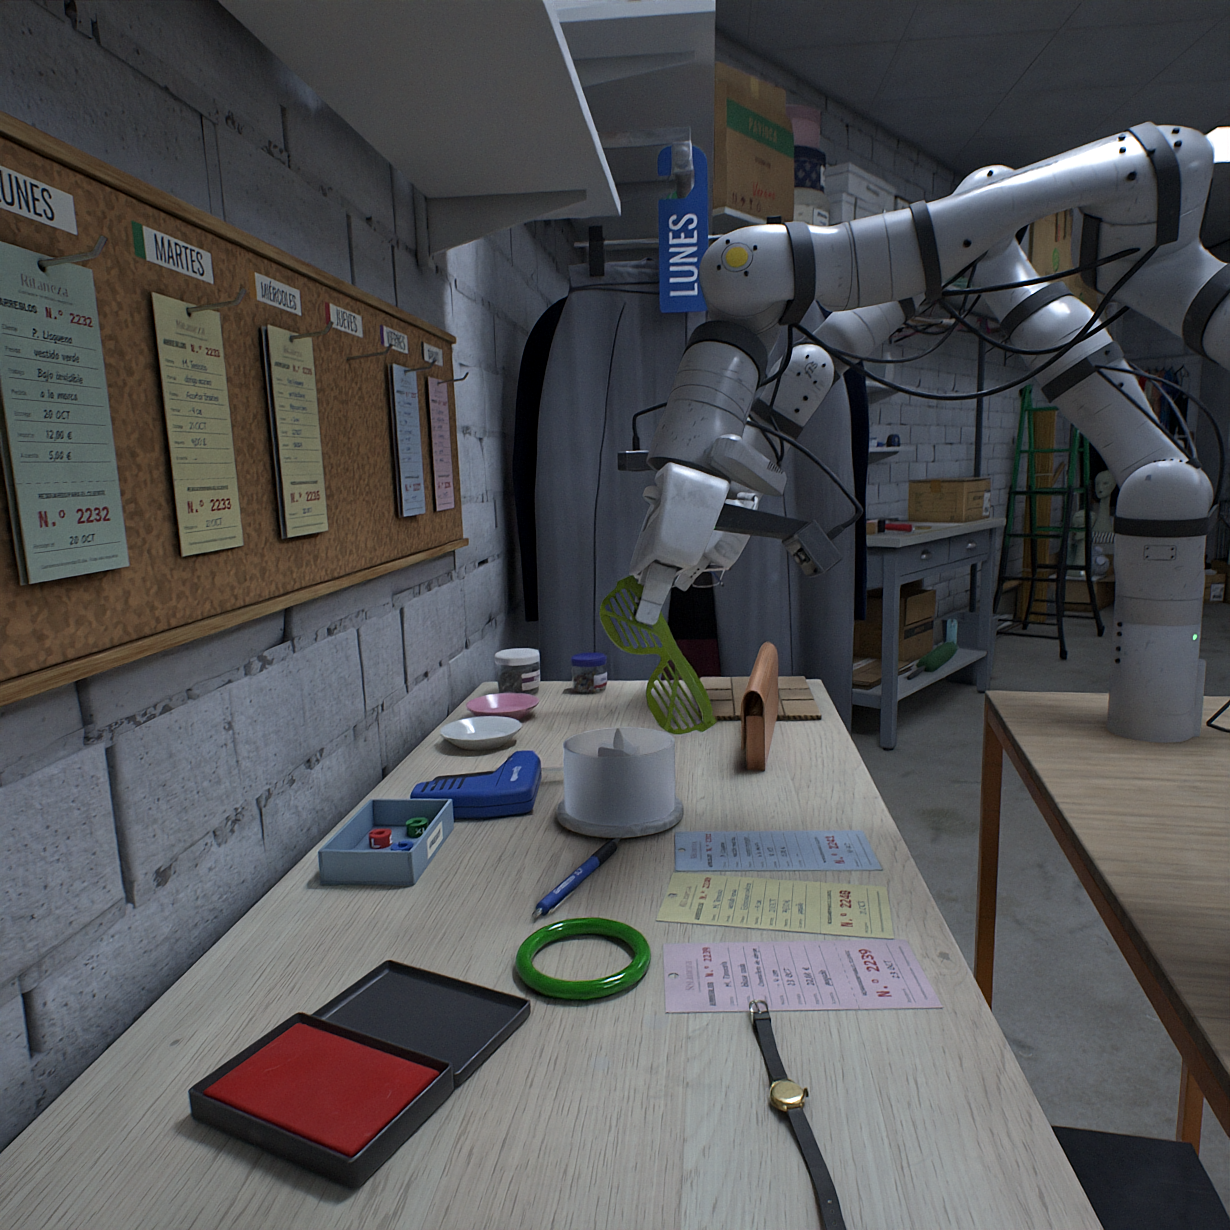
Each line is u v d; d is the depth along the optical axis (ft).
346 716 2.835
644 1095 1.479
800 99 12.612
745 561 4.679
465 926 2.043
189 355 1.891
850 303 2.459
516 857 2.397
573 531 4.718
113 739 1.736
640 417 4.651
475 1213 1.255
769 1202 1.259
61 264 1.499
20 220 1.452
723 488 2.209
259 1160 1.364
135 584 1.729
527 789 2.681
